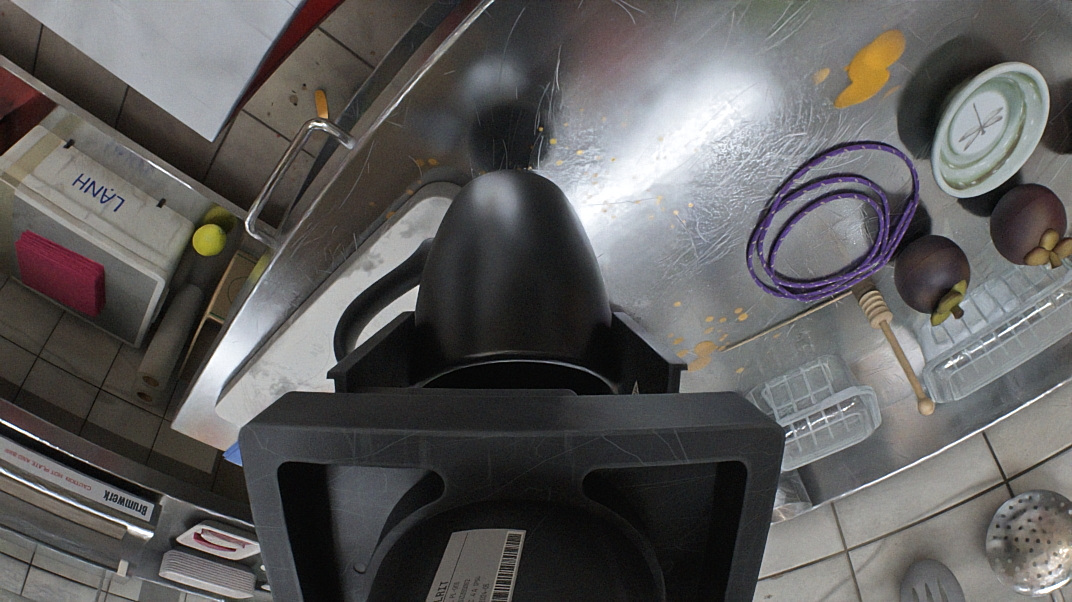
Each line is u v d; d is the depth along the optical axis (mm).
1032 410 395
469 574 62
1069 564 280
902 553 439
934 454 450
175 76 301
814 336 400
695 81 233
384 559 81
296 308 343
